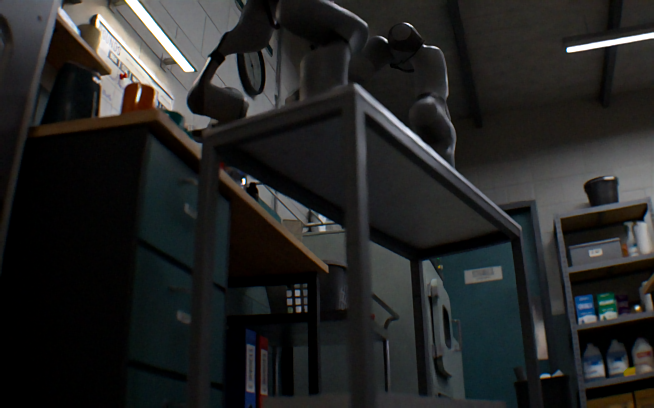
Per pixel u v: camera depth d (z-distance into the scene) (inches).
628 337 173.88
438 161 60.24
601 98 216.47
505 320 189.84
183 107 100.21
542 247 196.20
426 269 122.28
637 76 211.25
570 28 186.79
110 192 48.94
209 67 73.87
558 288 187.83
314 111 50.03
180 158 57.27
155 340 45.41
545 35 189.55
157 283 47.83
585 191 194.48
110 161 50.61
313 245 128.21
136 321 43.62
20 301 44.98
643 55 200.73
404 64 91.18
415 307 79.18
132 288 44.37
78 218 48.21
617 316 172.36
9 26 49.22
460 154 220.91
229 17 125.90
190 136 62.05
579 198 202.24
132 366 41.88
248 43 74.95
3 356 42.49
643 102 214.94
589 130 214.40
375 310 118.00
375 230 74.76
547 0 175.62
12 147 47.19
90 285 44.67
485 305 194.02
